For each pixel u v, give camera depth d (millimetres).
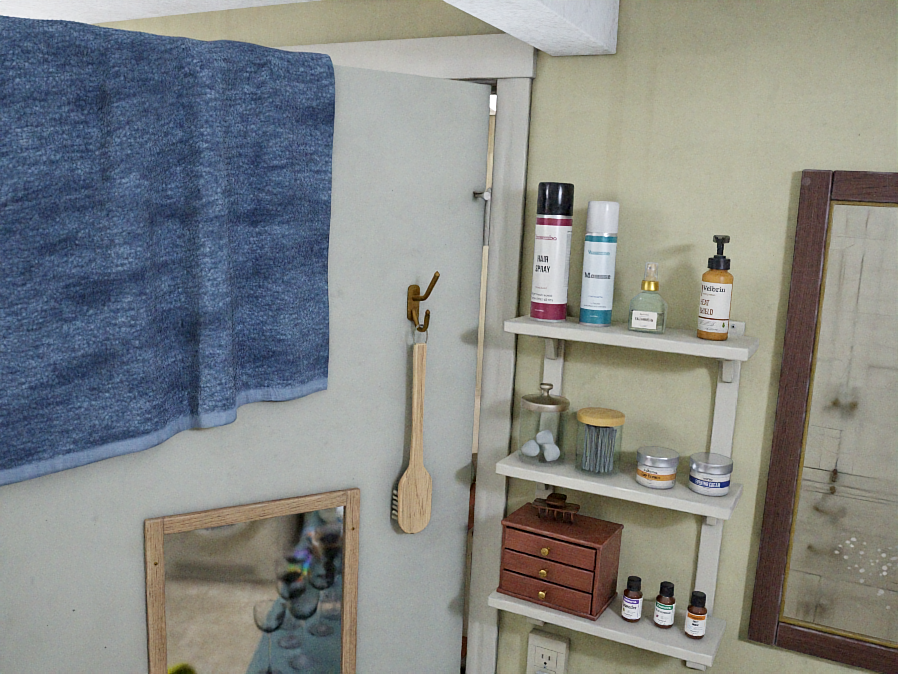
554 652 1436
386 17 1455
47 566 1128
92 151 1066
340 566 1369
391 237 1325
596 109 1304
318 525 1335
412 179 1327
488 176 2935
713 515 1160
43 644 1142
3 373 1044
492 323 1422
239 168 1174
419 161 1328
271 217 1193
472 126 1369
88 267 1085
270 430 1271
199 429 1211
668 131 1257
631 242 1306
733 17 1192
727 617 1309
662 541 1344
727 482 1200
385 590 1432
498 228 1395
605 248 1234
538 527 1319
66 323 1082
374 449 1373
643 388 1327
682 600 1341
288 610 1332
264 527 1285
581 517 1369
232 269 1188
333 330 1298
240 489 1261
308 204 1229
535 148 1359
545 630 1465
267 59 1159
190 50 1105
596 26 1178
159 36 1089
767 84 1183
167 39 1086
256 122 1174
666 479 1216
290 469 1299
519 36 1178
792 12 1154
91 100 1059
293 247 1215
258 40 1591
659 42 1245
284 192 1193
